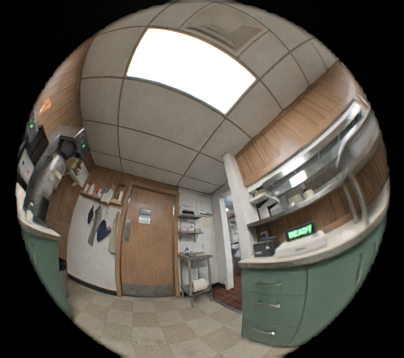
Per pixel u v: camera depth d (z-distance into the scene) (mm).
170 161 1453
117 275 698
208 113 870
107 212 1052
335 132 207
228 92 661
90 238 660
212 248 1802
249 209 966
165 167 1563
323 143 337
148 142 1104
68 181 530
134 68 312
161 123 915
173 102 729
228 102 757
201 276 1363
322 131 344
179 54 306
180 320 404
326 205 331
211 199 2457
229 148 1304
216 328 281
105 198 1050
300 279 175
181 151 1312
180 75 498
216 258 1716
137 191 1636
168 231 1613
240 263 507
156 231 1496
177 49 256
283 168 754
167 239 1527
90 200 949
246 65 378
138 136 996
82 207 804
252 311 246
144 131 960
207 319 439
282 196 2639
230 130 1057
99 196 1028
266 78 445
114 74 264
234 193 1070
